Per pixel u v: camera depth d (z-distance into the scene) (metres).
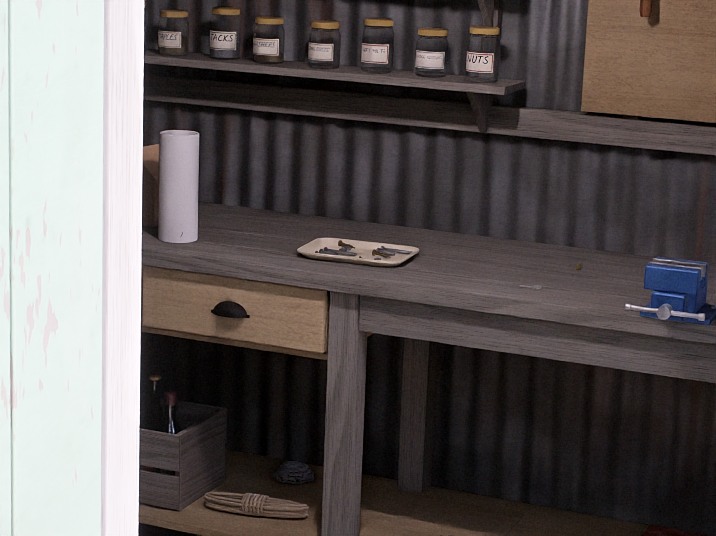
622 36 4.095
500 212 4.374
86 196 1.696
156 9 4.640
